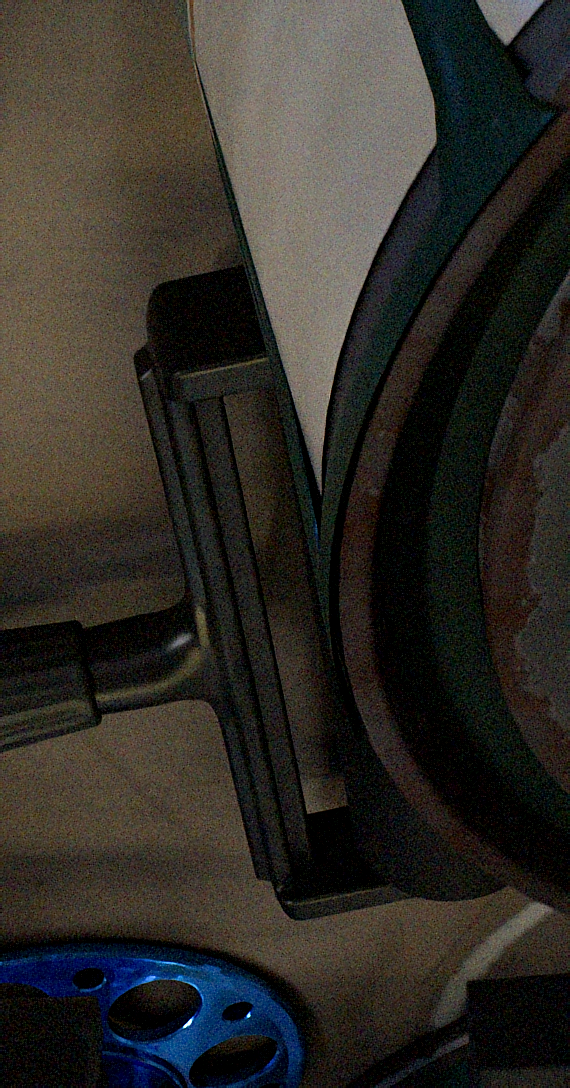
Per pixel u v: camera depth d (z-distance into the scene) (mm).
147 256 282
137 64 261
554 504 132
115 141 269
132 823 366
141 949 388
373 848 338
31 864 371
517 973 412
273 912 388
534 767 157
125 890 379
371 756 318
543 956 409
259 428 305
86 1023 219
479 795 158
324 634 307
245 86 153
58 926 384
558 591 137
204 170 273
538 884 161
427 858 331
